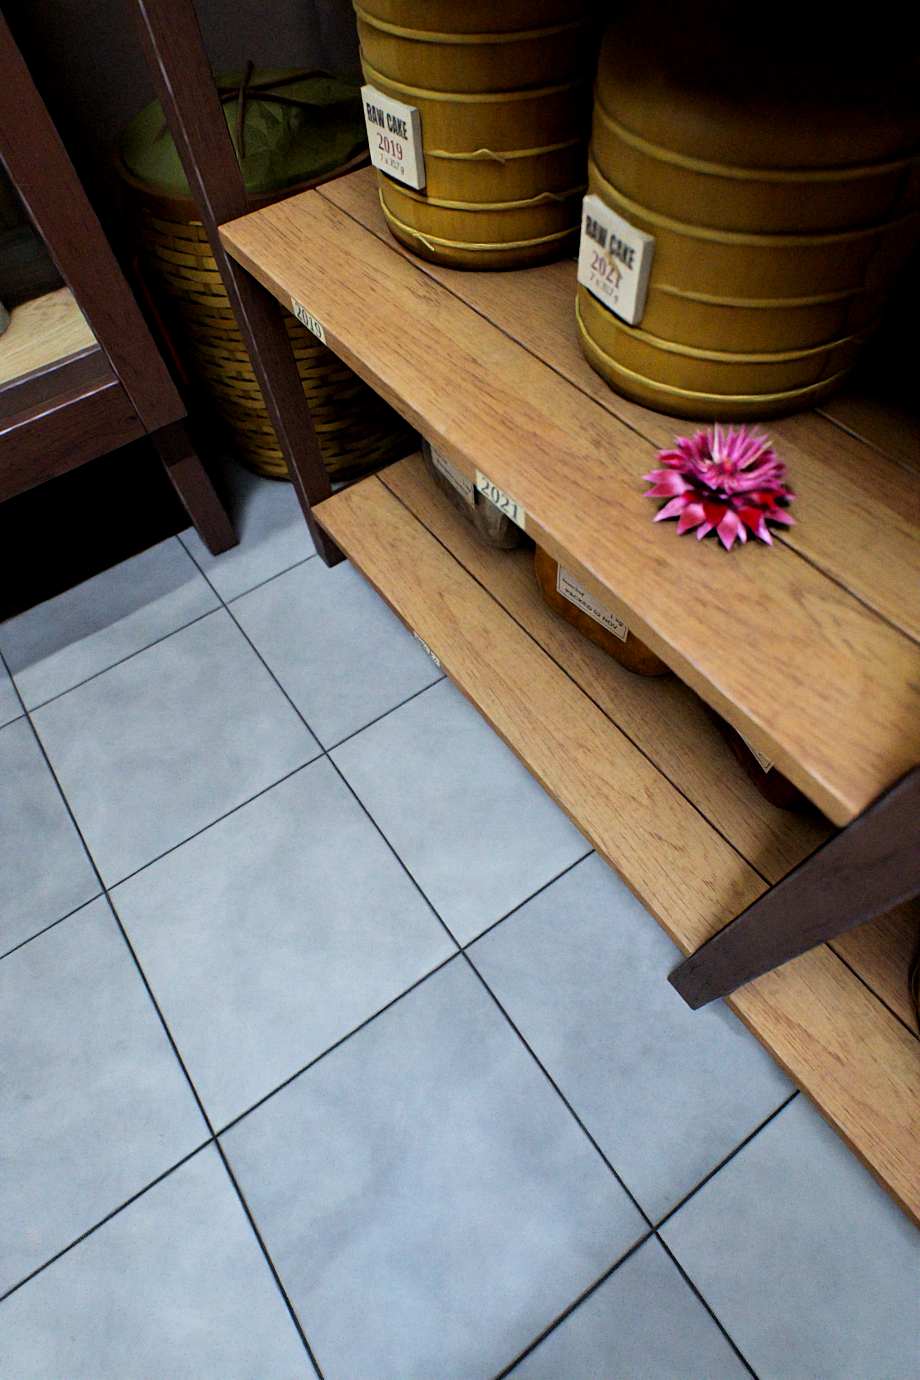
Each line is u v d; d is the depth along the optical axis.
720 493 0.425
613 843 0.703
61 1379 0.621
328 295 0.588
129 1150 0.706
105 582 1.090
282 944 0.799
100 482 1.206
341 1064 0.734
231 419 1.081
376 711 0.945
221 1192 0.684
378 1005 0.760
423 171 0.536
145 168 0.836
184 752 0.931
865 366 0.502
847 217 0.368
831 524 0.430
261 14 1.036
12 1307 0.649
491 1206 0.665
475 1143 0.692
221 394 1.048
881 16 0.377
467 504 0.883
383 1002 0.762
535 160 0.521
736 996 0.626
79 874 0.855
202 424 1.267
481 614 0.855
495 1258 0.646
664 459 0.440
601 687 0.794
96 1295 0.650
